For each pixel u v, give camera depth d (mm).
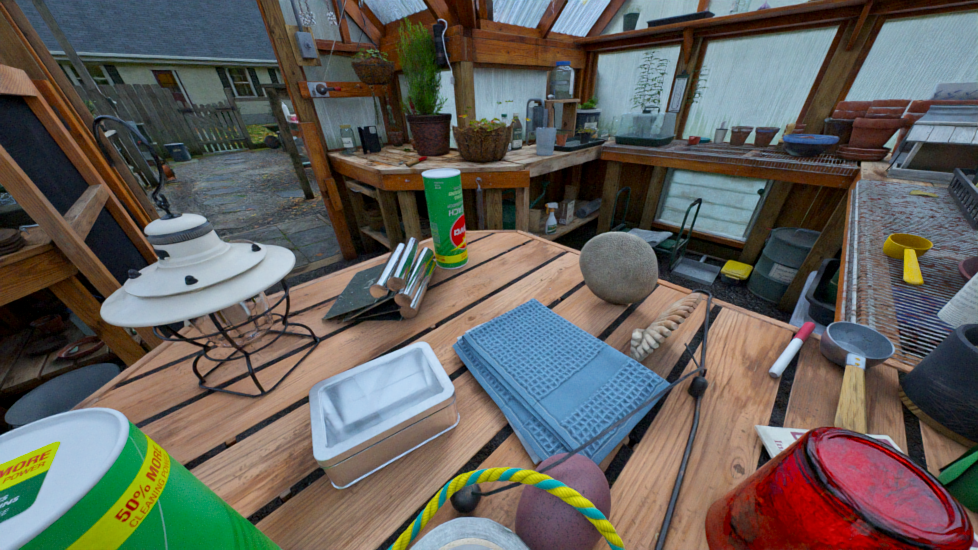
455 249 566
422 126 1757
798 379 345
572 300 487
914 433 289
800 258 1599
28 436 121
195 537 139
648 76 2119
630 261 422
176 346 419
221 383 362
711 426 300
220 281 284
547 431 281
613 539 186
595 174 2714
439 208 519
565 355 354
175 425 315
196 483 149
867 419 302
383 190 1811
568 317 451
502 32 1735
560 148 1891
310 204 3707
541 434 281
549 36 1988
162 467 131
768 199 1869
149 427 314
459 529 195
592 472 215
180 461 283
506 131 1592
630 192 2552
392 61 1819
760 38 1676
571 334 384
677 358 377
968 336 296
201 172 5601
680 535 227
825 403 318
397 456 278
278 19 1666
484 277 557
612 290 448
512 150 1978
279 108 3347
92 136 1395
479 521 198
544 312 424
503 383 325
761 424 300
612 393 308
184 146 6644
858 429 283
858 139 1335
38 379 1137
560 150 1898
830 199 1741
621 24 2112
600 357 346
